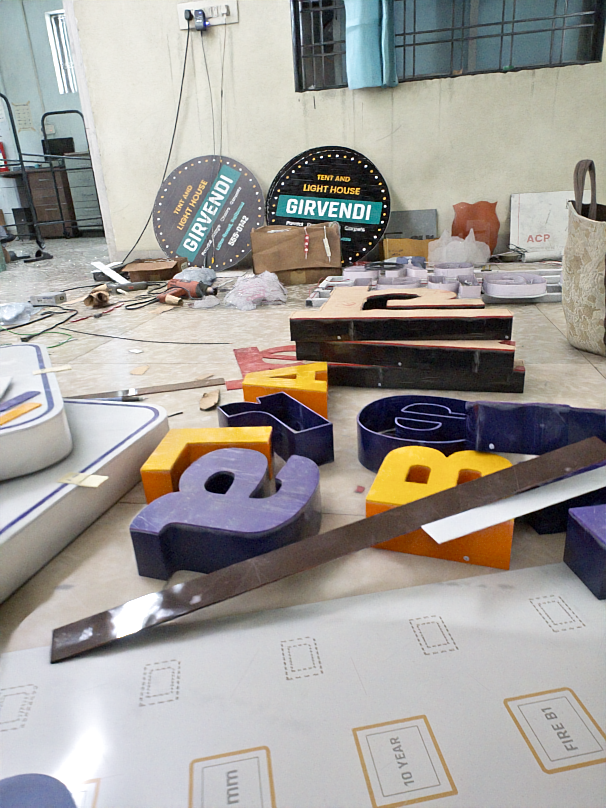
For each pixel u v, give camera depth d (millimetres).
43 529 588
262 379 958
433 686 422
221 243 2775
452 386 1012
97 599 542
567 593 506
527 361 1154
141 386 1151
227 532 537
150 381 1179
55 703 428
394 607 503
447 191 2654
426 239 2590
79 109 6343
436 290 1232
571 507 585
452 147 2581
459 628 475
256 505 574
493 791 347
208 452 735
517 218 2606
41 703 428
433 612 494
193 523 549
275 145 2721
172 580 562
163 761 378
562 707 399
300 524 567
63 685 443
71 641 477
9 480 650
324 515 657
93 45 2707
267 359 1282
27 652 478
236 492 601
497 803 340
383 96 2556
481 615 487
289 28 2524
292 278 2259
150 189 2917
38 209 6284
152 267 2530
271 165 2760
